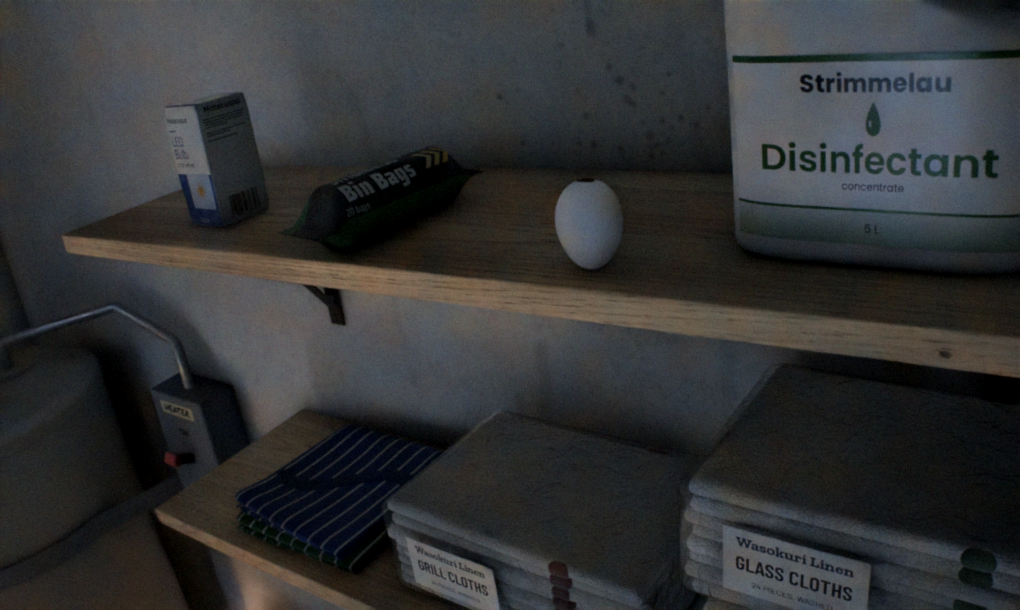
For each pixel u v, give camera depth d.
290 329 1.140
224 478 1.041
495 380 0.954
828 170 0.455
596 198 0.497
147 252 0.766
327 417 1.157
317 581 0.830
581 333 0.858
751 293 0.458
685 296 0.468
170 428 1.315
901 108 0.419
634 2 0.687
